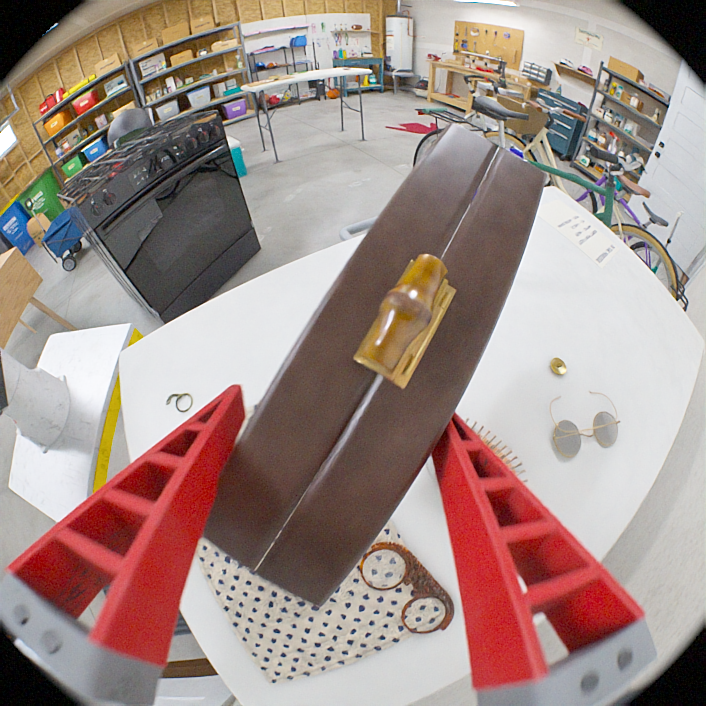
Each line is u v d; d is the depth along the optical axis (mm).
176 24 1847
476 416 300
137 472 56
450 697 200
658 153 1267
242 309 388
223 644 179
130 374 345
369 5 2759
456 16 2356
